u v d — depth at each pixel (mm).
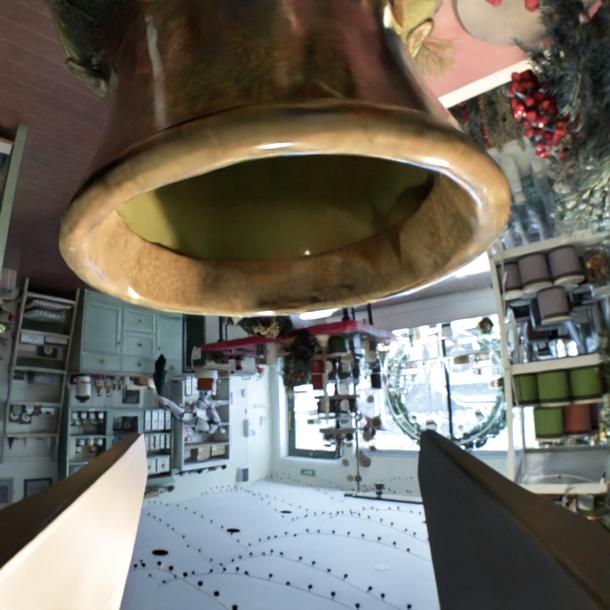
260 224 215
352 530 3151
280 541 3049
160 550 2937
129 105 106
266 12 92
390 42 93
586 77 142
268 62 81
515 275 873
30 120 1458
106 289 170
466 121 755
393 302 4129
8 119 1443
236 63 85
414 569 2159
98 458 77
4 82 1243
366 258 178
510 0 241
